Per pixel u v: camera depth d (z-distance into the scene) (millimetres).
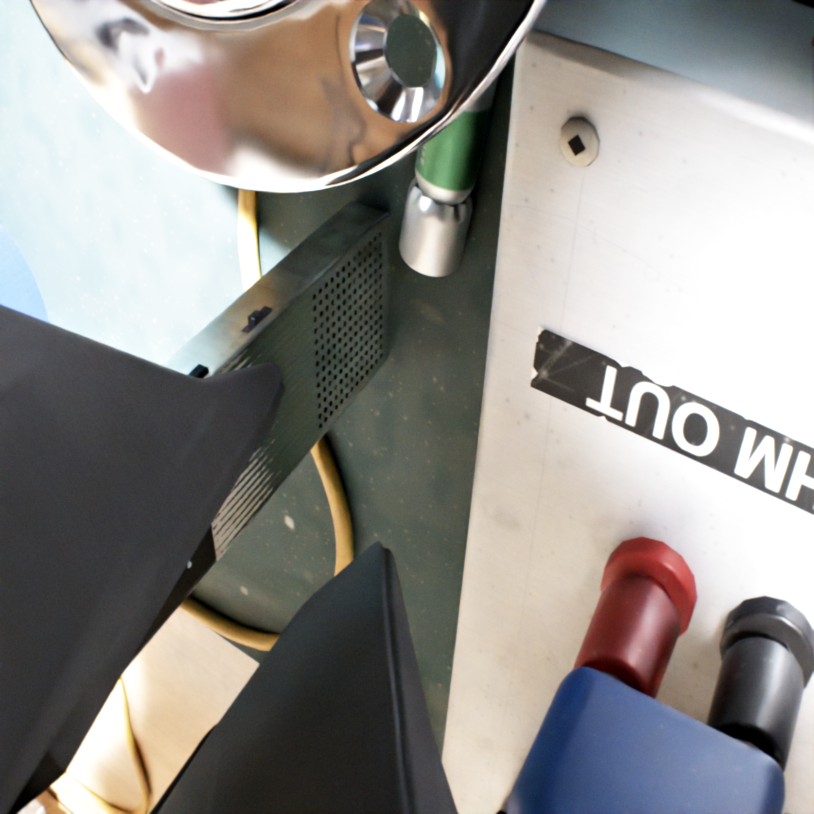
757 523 110
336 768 69
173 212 223
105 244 243
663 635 112
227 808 76
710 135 93
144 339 252
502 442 127
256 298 161
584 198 104
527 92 102
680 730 100
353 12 79
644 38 99
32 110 236
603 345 111
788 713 103
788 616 111
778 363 100
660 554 118
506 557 136
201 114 94
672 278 102
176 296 236
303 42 83
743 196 94
